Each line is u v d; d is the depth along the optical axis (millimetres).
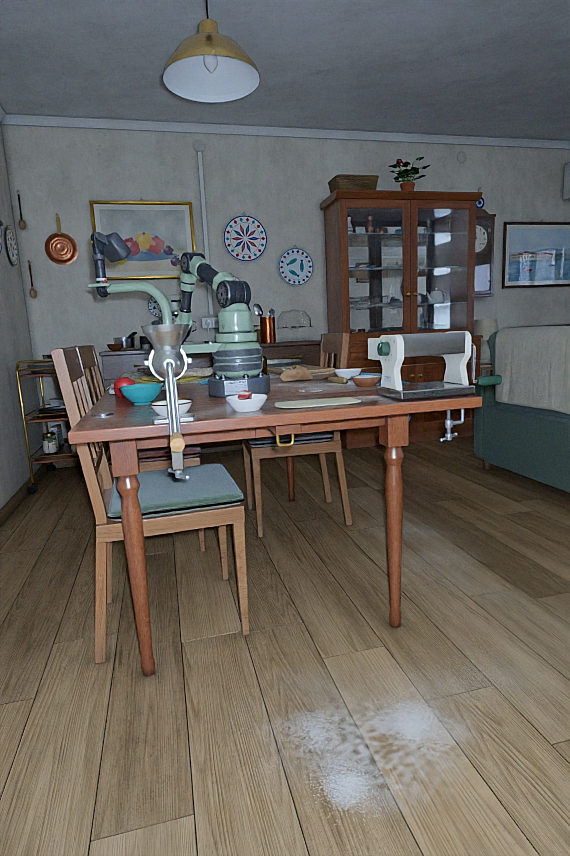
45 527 2584
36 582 1990
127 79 2974
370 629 1572
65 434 3799
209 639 1561
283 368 2127
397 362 1161
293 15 2449
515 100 3507
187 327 987
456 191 4225
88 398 1674
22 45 2586
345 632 1563
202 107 3383
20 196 3471
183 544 2288
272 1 2338
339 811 982
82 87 3041
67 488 3260
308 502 2770
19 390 3059
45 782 1079
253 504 2781
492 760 1080
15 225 3493
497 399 2915
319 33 2607
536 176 4378
